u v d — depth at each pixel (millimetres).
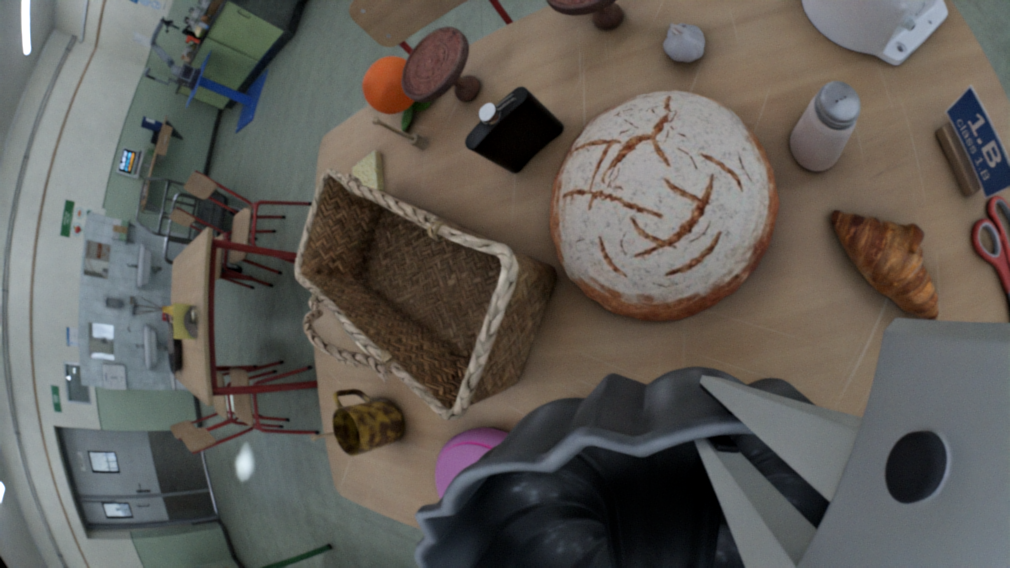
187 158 3427
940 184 238
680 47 373
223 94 2821
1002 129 193
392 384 509
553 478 209
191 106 3520
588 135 354
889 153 274
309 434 1469
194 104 3565
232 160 3063
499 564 174
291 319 1813
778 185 330
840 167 300
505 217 474
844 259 283
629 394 147
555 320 413
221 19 2329
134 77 2673
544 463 108
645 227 291
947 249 224
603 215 314
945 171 236
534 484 210
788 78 342
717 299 299
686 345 341
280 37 2812
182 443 2545
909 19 238
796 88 336
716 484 79
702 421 97
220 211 2147
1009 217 177
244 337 2164
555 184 377
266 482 1788
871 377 242
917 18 253
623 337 373
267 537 1750
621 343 373
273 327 1921
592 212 321
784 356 293
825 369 269
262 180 2422
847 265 281
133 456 1841
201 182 1367
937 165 242
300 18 2957
